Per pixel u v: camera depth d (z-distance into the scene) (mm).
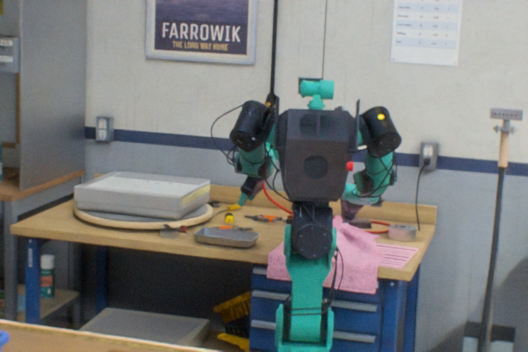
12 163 4715
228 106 4536
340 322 3726
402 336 4484
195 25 4514
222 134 4566
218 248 3803
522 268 4284
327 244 3207
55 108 4422
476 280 4348
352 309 3705
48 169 4411
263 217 4236
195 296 4738
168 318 4557
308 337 3526
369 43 4309
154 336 4319
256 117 3380
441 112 4271
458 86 4233
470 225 4316
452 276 4375
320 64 4384
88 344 2778
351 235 3933
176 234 3940
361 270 3636
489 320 3996
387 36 4282
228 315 4581
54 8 4330
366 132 3364
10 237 4161
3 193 4148
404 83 4295
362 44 4318
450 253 4361
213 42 4503
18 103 4625
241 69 4490
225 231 3933
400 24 4255
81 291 4853
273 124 3377
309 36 4378
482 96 4212
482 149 4248
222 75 4519
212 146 4589
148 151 4683
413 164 4342
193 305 4749
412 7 4229
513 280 4303
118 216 4065
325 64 4378
